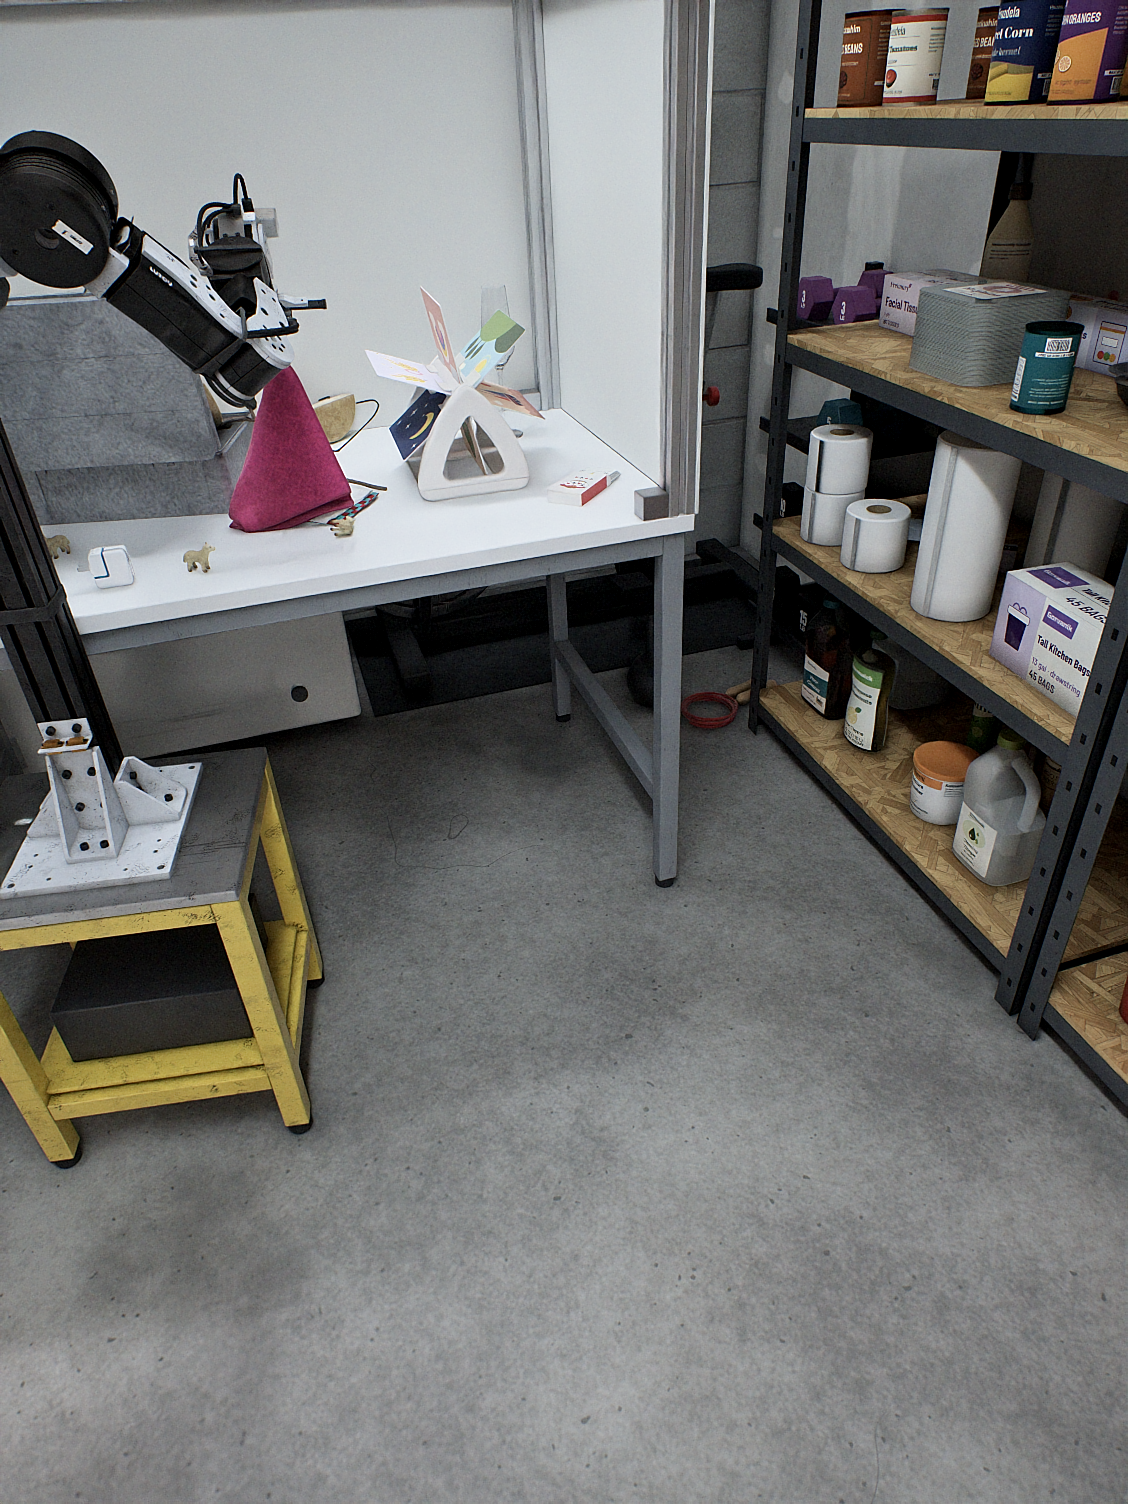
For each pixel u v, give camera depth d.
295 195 1.633
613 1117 1.420
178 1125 1.444
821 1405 1.099
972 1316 1.170
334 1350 1.172
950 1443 1.063
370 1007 1.615
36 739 2.111
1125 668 1.189
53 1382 1.158
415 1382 1.139
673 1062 1.495
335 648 2.212
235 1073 1.350
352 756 2.240
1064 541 1.566
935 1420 1.082
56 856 1.212
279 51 1.526
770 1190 1.315
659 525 1.406
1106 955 1.632
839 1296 1.196
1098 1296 1.182
